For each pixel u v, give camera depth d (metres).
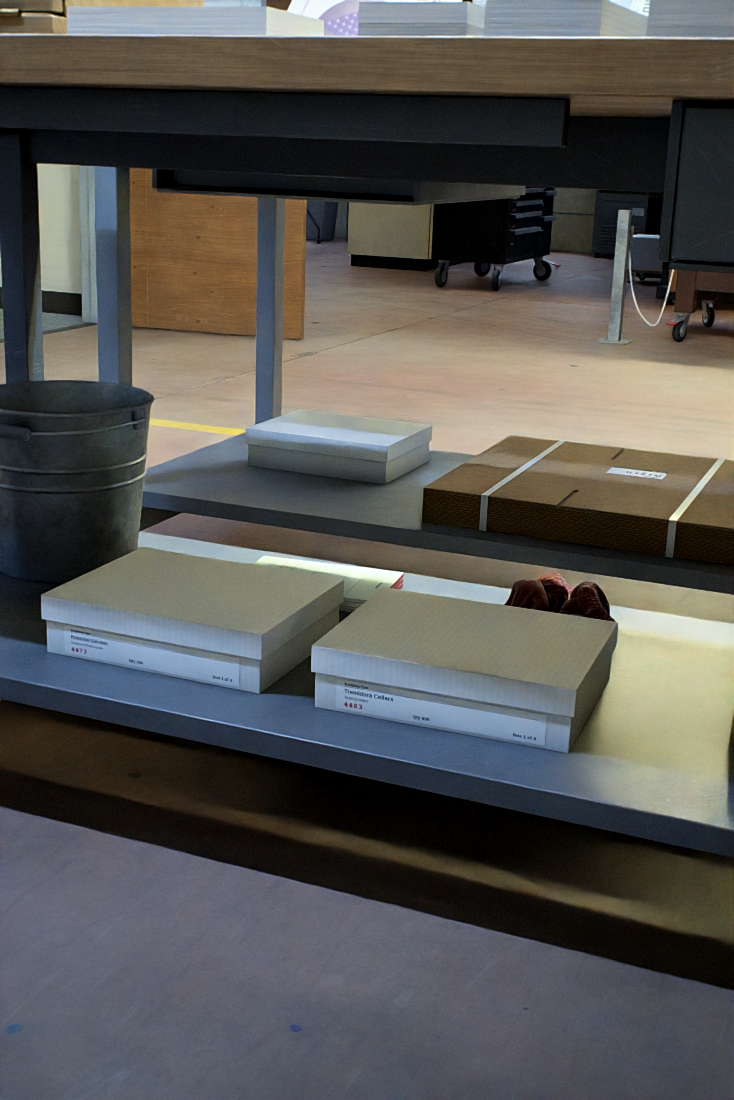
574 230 11.453
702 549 2.157
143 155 2.019
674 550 2.175
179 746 1.912
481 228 8.012
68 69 1.270
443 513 2.313
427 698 1.501
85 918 1.485
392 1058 1.276
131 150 2.025
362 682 1.525
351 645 1.536
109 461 1.915
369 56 1.157
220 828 1.689
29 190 2.115
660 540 2.180
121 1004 1.341
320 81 1.179
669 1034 1.325
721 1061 1.289
